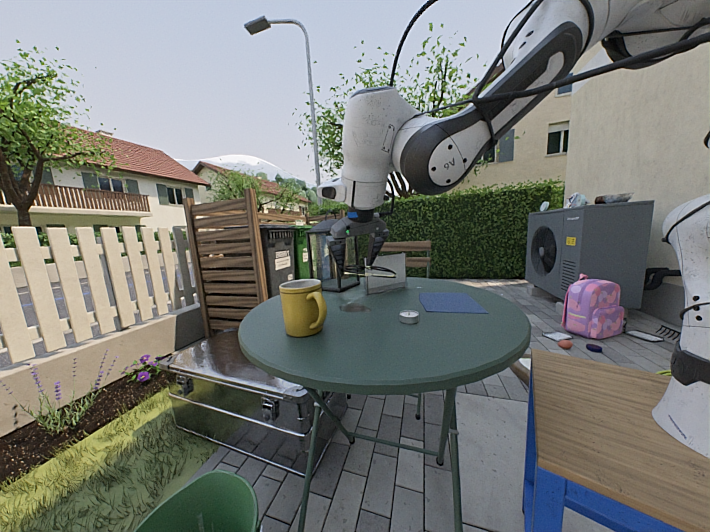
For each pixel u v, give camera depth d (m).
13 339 1.175
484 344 0.356
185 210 1.925
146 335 1.706
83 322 1.417
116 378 1.537
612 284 1.656
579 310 1.687
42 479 0.884
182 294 2.022
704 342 0.333
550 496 0.342
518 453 0.883
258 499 0.783
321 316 0.391
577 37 0.272
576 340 1.674
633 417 0.401
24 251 1.212
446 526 0.682
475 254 3.810
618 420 0.397
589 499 0.315
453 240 3.880
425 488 0.785
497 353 0.329
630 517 0.292
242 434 0.937
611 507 0.302
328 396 0.974
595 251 1.857
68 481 0.888
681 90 1.754
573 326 1.718
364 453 0.922
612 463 0.329
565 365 0.556
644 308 2.063
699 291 0.342
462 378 0.292
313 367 0.323
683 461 0.325
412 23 0.348
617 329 1.671
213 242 2.301
